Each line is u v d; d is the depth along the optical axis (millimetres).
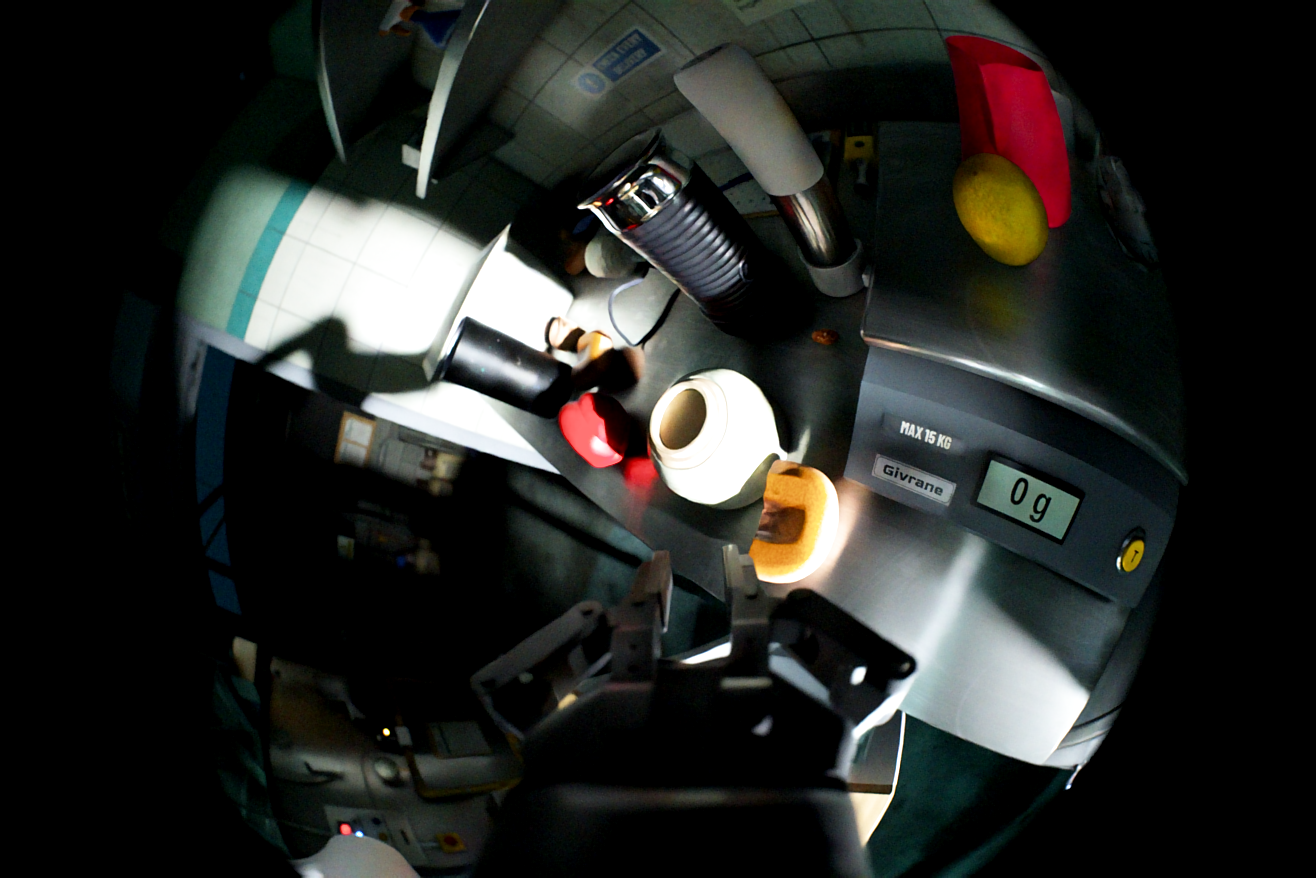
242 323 379
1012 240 61
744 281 266
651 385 405
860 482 185
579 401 382
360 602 2499
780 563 198
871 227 241
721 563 275
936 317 124
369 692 742
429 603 2882
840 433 235
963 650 107
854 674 59
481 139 561
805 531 194
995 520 104
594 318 556
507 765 791
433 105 251
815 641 94
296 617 1997
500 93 436
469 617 2528
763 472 247
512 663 82
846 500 217
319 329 585
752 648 75
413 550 2846
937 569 148
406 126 500
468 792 533
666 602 132
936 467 139
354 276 612
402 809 318
